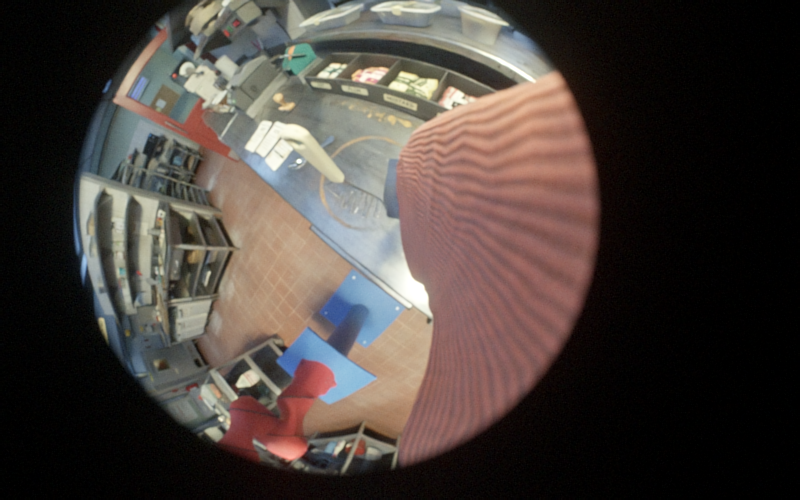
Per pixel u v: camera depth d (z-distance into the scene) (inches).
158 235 42.81
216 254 62.11
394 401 29.69
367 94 13.23
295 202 15.31
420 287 9.99
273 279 57.10
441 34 6.33
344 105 15.49
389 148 12.76
